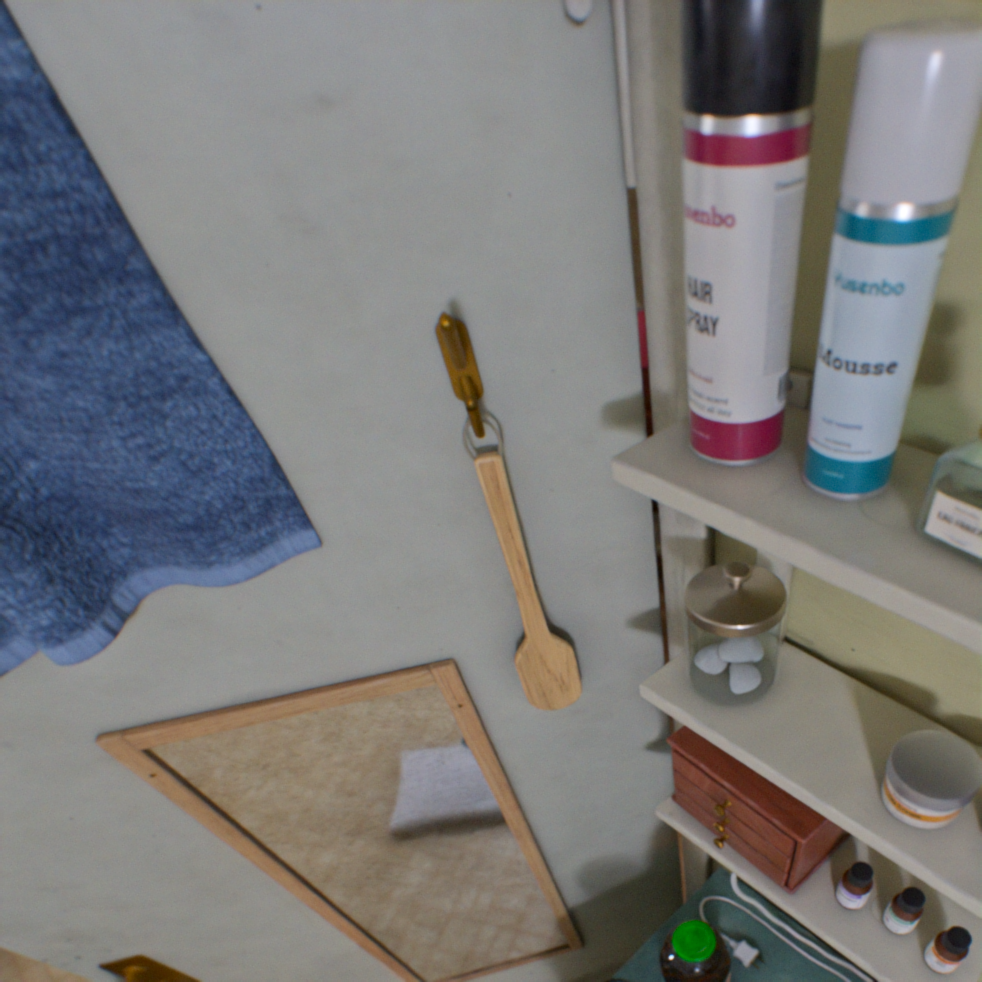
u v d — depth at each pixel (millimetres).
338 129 390
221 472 502
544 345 507
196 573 546
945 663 532
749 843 693
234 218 407
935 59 240
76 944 946
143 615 588
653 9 362
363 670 705
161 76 360
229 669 657
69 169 371
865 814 509
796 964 1016
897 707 574
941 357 387
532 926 1316
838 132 352
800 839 609
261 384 476
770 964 1018
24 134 358
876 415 342
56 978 1856
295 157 394
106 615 532
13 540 470
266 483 522
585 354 521
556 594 698
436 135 403
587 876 1226
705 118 288
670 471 409
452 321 411
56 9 335
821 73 341
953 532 339
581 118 415
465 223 438
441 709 774
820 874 720
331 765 796
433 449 545
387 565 616
